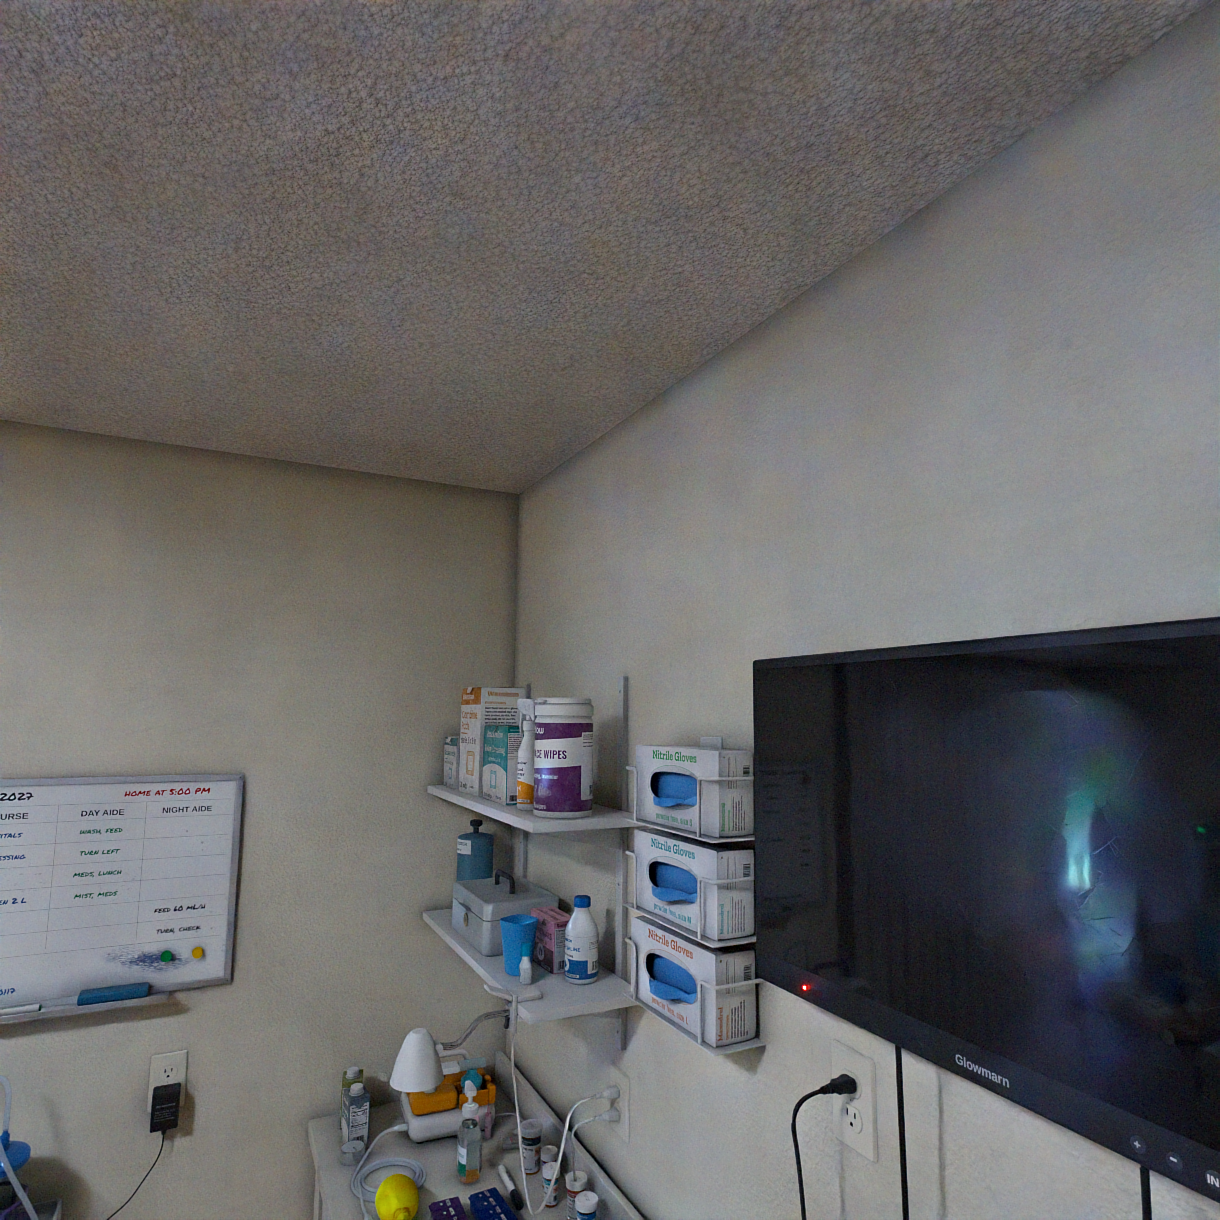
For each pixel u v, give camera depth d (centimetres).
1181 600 65.8
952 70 73.9
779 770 94.1
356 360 136.1
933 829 73.7
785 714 93.8
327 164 87.4
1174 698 55.9
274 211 95.7
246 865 177.8
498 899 162.9
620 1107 144.5
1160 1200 64.4
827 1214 97.4
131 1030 164.8
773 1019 108.7
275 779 182.4
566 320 121.6
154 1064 165.6
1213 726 53.6
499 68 74.2
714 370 132.5
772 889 93.9
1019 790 66.1
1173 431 67.2
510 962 146.2
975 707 70.4
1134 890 57.5
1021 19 68.4
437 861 197.3
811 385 109.9
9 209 95.9
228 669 180.3
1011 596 80.0
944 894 72.1
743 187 90.6
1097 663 60.9
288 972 179.4
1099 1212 68.6
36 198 93.7
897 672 78.8
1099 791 60.2
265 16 68.9
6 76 75.7
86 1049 161.0
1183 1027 54.1
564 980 144.4
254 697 182.2
